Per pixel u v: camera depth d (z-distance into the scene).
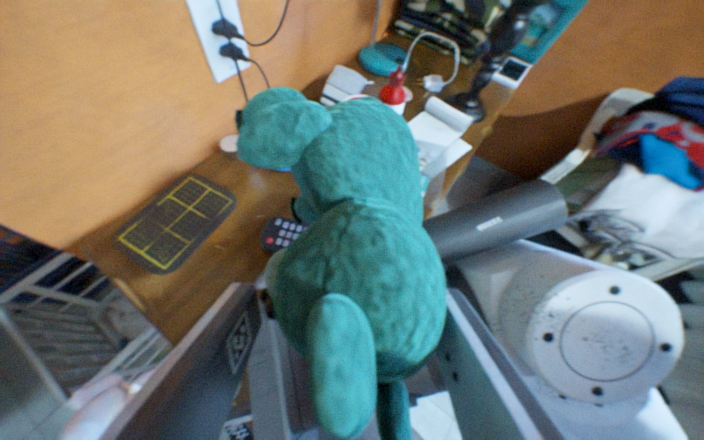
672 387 0.889
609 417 0.152
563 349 0.116
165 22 0.354
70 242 0.414
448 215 0.168
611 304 0.111
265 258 0.416
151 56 0.363
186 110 0.448
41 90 0.296
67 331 0.936
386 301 0.057
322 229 0.072
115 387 0.172
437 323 0.065
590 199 0.896
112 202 0.433
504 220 0.155
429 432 1.022
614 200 0.842
